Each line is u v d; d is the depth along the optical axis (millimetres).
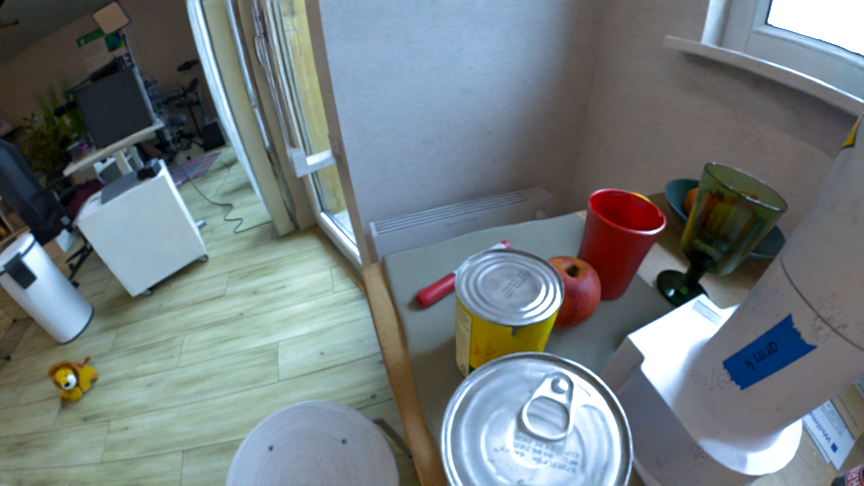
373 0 476
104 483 631
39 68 2004
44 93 2245
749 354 122
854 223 65
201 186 2370
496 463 117
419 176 770
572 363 148
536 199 836
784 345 101
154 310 1269
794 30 302
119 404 872
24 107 2132
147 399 910
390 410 953
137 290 1252
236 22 1059
